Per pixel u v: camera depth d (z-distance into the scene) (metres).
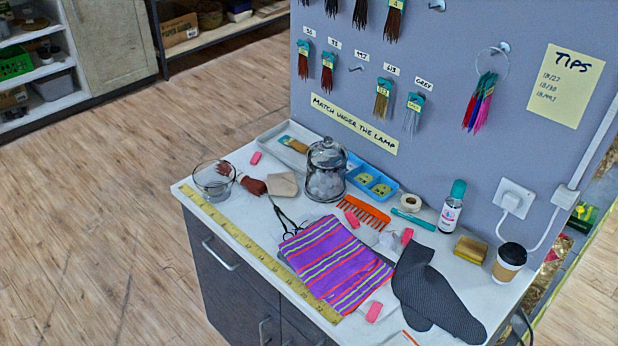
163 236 2.292
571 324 1.981
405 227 1.244
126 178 2.600
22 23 2.677
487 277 1.127
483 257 1.139
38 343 1.848
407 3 1.045
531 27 0.874
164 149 2.803
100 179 2.588
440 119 1.133
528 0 0.854
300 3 1.291
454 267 1.148
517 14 0.881
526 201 1.054
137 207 2.435
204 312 1.981
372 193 1.301
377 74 1.211
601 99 0.843
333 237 1.181
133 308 1.984
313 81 1.409
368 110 1.298
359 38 1.197
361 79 1.261
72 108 3.021
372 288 1.083
